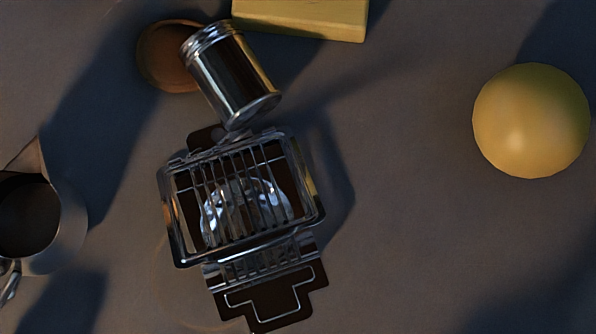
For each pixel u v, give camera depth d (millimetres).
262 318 905
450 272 907
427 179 916
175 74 920
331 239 912
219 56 883
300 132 922
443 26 930
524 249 908
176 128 925
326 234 913
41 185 914
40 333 909
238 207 900
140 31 935
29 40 936
